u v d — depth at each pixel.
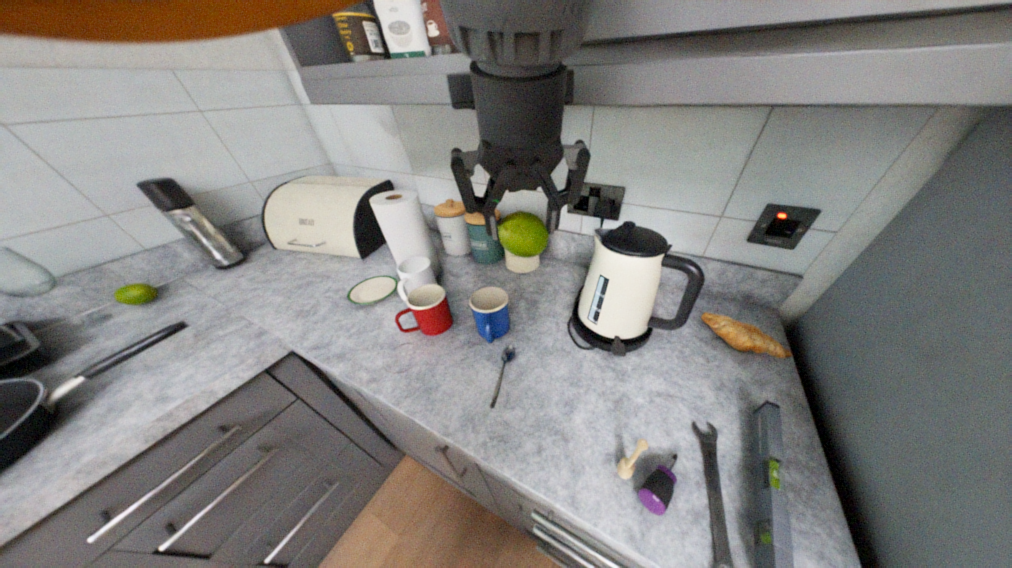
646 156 0.567
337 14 0.459
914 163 0.416
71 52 0.585
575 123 0.591
